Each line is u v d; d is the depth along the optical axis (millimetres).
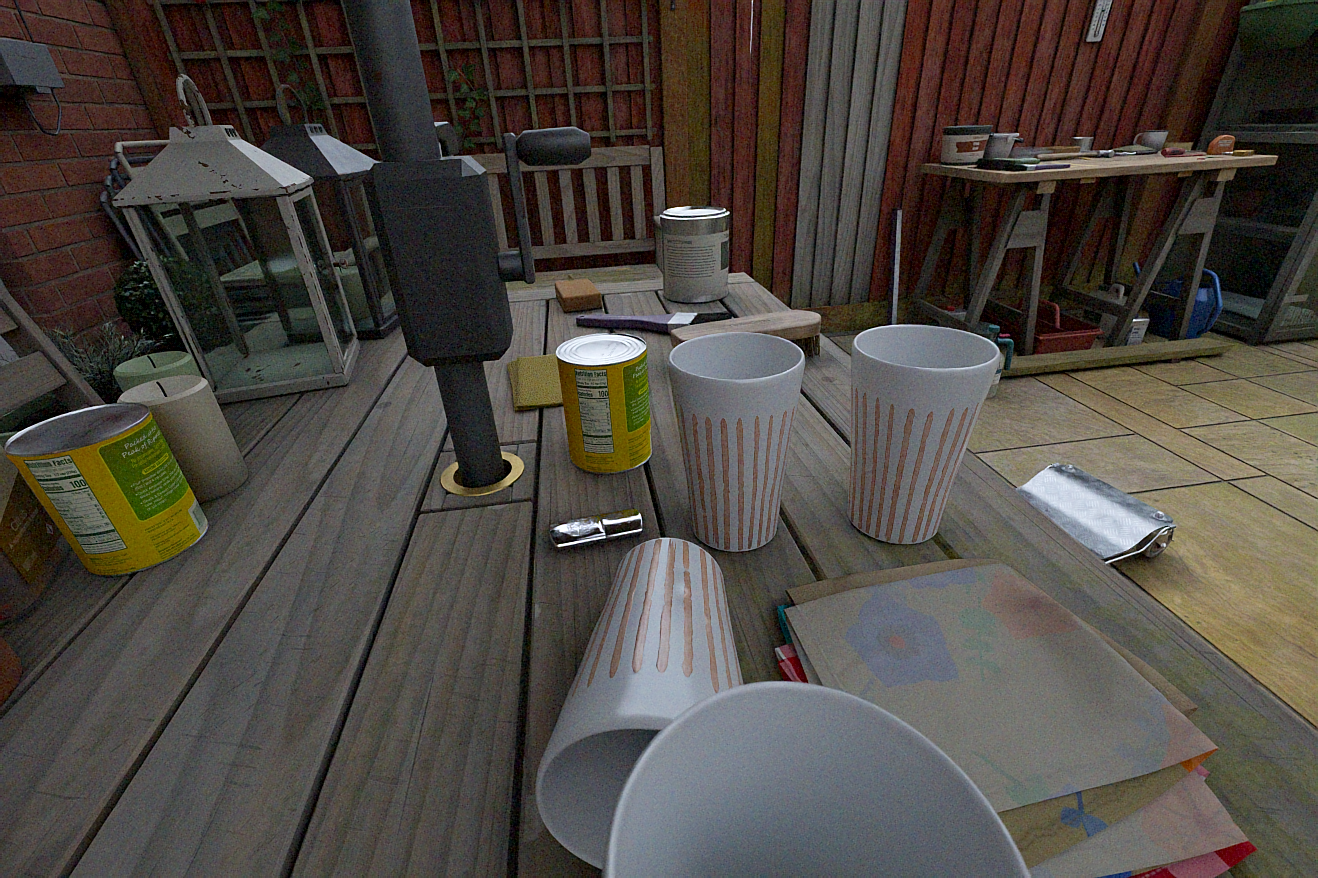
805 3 2285
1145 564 1426
